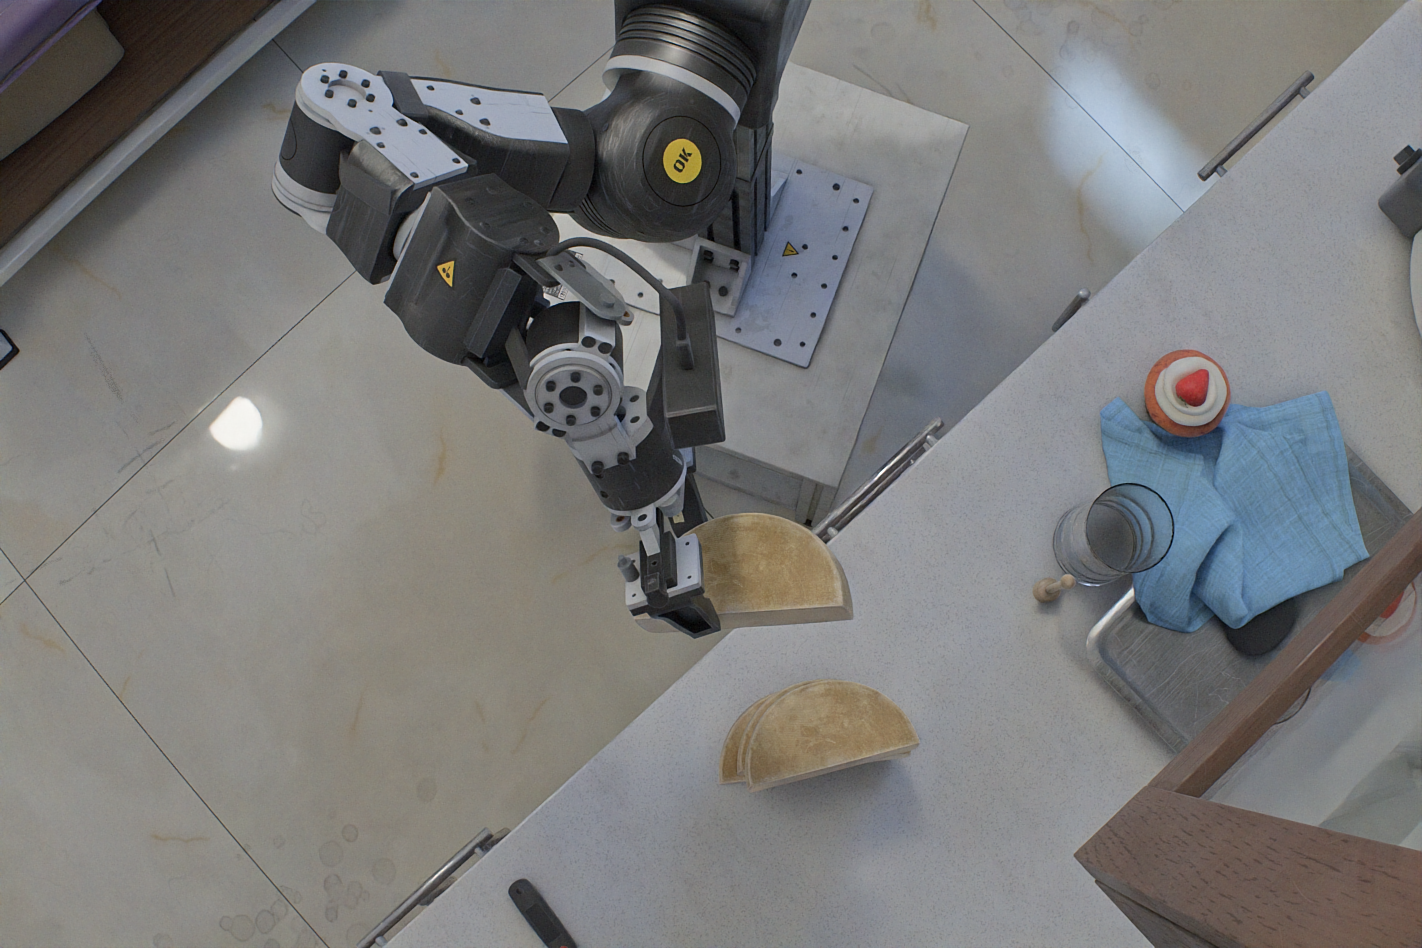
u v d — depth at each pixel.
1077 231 2.282
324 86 0.938
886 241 1.796
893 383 2.258
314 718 2.211
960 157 2.296
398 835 2.191
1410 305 1.400
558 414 0.902
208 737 2.209
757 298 1.780
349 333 2.275
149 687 2.218
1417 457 1.384
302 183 0.959
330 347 2.273
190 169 2.307
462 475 2.249
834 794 1.355
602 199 1.043
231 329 2.277
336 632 2.225
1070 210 2.286
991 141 2.299
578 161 1.025
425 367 2.268
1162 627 1.365
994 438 1.390
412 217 0.924
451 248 0.905
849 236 1.787
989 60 2.313
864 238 1.797
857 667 1.368
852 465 2.245
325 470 2.252
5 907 2.182
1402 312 1.400
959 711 1.363
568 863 1.351
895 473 1.690
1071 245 2.279
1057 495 1.383
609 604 2.226
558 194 1.033
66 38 2.043
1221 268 1.406
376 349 2.271
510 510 2.243
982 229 2.283
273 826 2.194
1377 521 1.374
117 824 2.195
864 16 2.323
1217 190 1.414
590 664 2.217
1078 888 1.344
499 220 0.907
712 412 0.874
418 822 2.193
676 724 1.364
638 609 0.947
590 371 0.886
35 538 2.245
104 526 2.246
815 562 1.005
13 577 2.238
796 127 1.813
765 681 1.367
